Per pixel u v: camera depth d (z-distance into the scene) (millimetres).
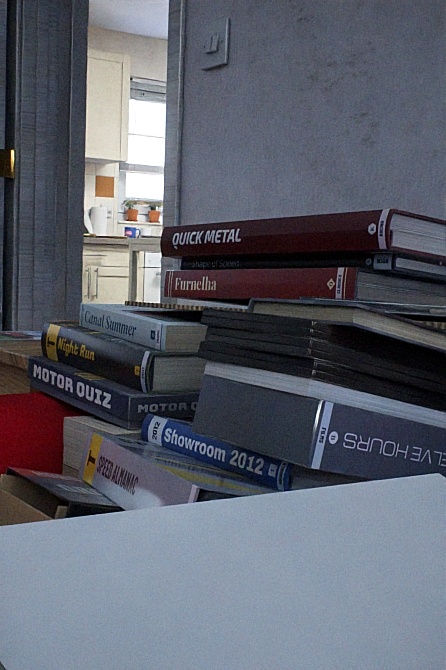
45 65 2605
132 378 888
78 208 2764
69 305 2777
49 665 260
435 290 870
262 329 675
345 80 1492
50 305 2693
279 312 703
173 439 808
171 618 298
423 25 1352
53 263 2696
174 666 275
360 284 810
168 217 1924
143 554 330
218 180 1796
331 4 1516
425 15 1349
